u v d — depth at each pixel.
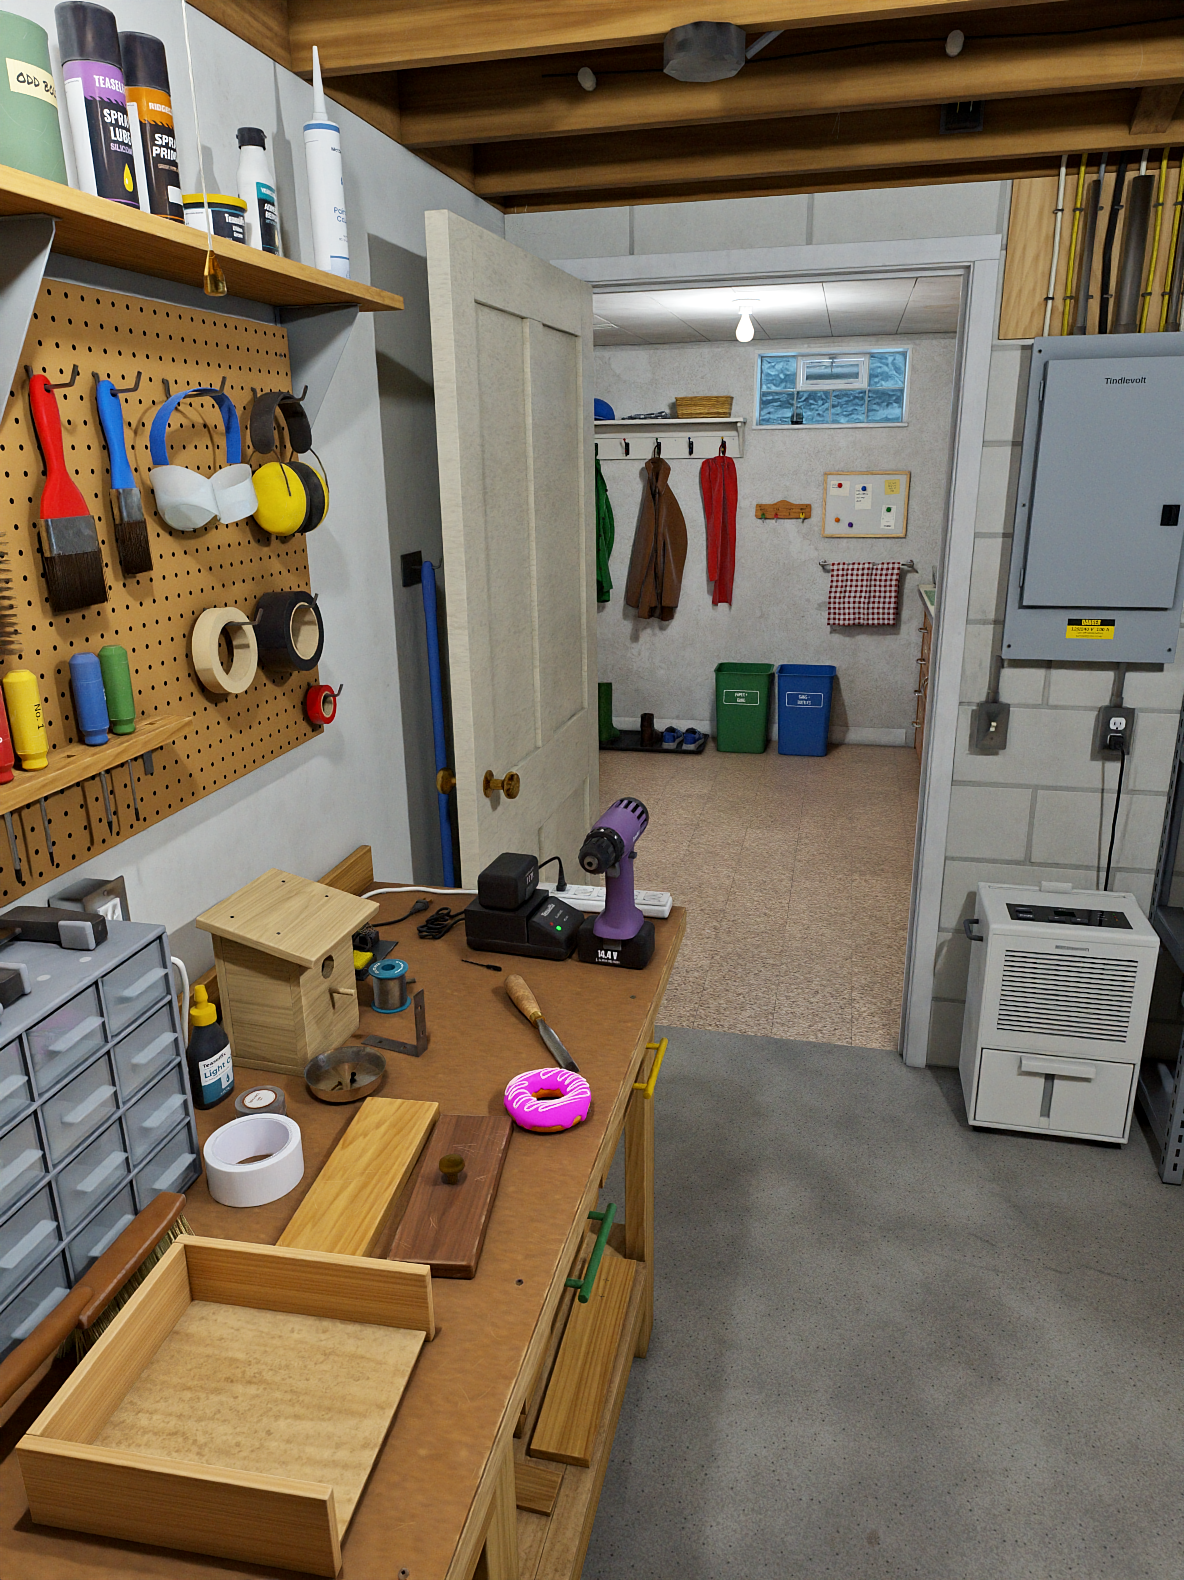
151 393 1.255
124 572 1.225
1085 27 1.652
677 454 5.794
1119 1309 2.084
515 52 1.497
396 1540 0.768
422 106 1.907
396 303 1.585
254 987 1.319
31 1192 0.910
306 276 1.324
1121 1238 2.270
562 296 2.296
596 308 4.213
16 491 1.060
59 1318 0.881
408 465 2.054
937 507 5.588
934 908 2.761
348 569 1.830
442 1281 1.007
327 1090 1.263
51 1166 0.935
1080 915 2.461
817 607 5.883
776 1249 2.254
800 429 5.630
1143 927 2.398
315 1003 1.335
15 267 0.966
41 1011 0.911
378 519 1.936
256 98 1.477
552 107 1.859
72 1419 0.808
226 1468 0.743
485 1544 1.020
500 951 1.657
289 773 1.670
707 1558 1.630
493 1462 0.843
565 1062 1.354
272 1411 0.859
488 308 1.926
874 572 5.692
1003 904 2.529
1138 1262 2.203
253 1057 1.353
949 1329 2.044
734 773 5.548
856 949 3.590
